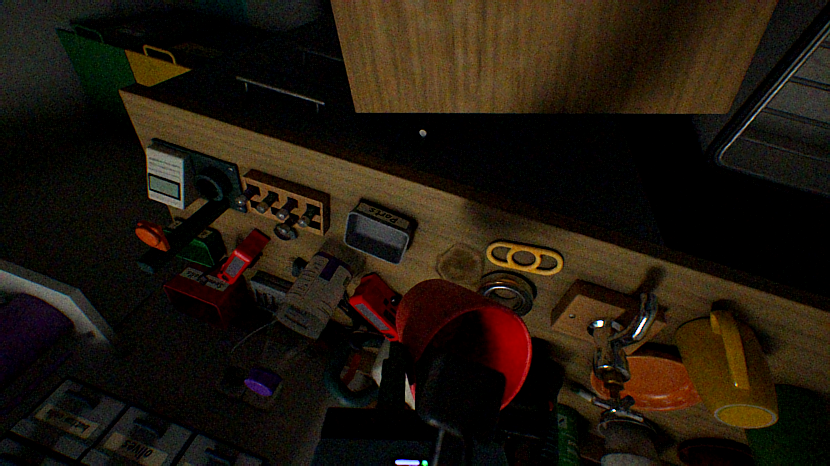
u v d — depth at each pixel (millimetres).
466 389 117
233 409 689
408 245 545
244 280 762
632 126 1041
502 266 517
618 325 472
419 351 253
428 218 499
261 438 662
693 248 984
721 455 620
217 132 510
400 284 614
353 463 163
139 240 938
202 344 769
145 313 798
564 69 424
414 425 186
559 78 432
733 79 383
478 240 498
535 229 458
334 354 642
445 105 494
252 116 542
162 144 551
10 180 1015
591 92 431
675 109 417
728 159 621
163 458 500
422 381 232
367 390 614
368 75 499
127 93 512
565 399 696
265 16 1292
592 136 696
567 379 651
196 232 539
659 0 360
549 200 509
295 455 651
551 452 526
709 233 942
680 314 478
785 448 448
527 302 514
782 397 492
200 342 771
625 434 645
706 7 353
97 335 663
